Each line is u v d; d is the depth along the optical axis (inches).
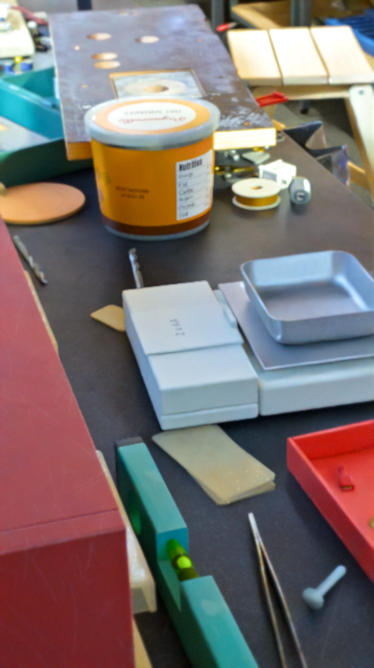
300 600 25.16
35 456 17.47
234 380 30.55
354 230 42.28
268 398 31.00
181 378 30.65
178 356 31.67
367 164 113.81
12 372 19.68
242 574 25.96
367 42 152.34
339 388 31.32
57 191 45.99
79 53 56.13
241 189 44.58
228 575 25.94
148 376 31.93
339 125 164.99
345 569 26.00
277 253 40.74
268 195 44.06
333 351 31.66
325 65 98.98
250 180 45.38
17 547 15.63
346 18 163.79
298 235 42.04
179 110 42.27
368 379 31.38
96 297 38.17
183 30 59.43
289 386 30.98
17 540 15.74
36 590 15.98
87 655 16.73
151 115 41.86
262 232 42.37
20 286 22.56
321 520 27.56
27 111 52.65
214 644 21.81
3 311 21.66
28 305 21.84
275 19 186.60
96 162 41.74
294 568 26.08
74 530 15.89
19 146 48.12
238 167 48.02
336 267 35.12
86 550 15.92
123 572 16.25
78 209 44.56
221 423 31.36
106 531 15.89
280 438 30.64
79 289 38.73
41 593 16.03
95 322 36.65
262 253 40.78
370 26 160.13
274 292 34.74
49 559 15.82
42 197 45.48
